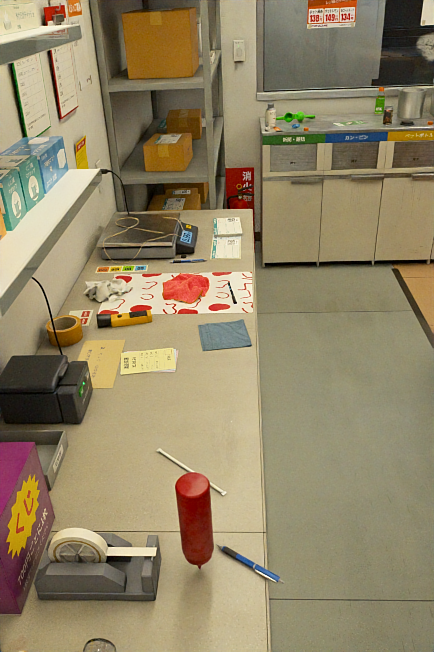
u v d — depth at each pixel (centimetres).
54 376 132.1
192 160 283.8
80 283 200.8
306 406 259.5
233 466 121.5
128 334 169.7
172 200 296.9
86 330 172.7
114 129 251.6
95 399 143.3
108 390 146.3
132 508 112.7
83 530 94.0
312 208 363.6
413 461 227.4
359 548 193.6
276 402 262.8
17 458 97.5
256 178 404.6
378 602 176.6
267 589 96.5
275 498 213.8
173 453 125.6
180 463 121.9
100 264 214.1
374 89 370.4
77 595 95.3
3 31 103.1
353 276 371.3
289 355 295.5
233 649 88.0
